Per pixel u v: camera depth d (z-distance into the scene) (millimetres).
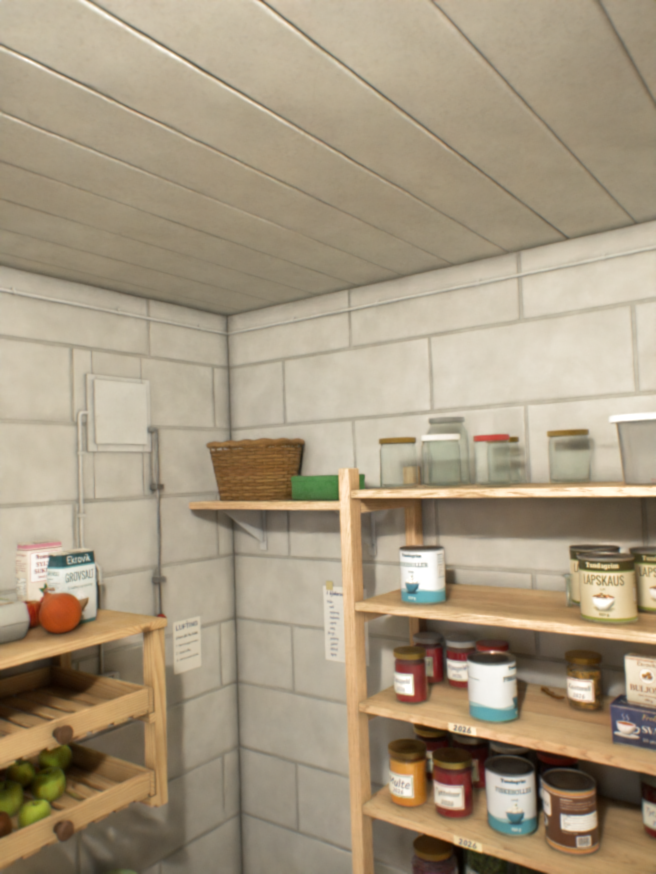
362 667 1585
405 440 1574
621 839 1385
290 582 2108
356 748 1561
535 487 1341
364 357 1960
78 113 998
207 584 2150
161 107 988
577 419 1611
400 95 977
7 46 843
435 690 1630
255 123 1040
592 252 1597
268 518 2164
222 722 2171
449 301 1807
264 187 1271
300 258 1697
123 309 1953
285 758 2114
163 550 2020
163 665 1521
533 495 1332
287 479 1956
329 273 1833
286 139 1093
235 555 2249
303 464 2085
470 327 1774
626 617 1280
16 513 1673
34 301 1740
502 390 1718
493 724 1406
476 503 1755
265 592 2167
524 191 1334
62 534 1766
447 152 1157
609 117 1064
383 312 1925
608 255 1568
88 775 1577
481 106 1015
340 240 1575
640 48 892
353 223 1470
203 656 2122
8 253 1593
